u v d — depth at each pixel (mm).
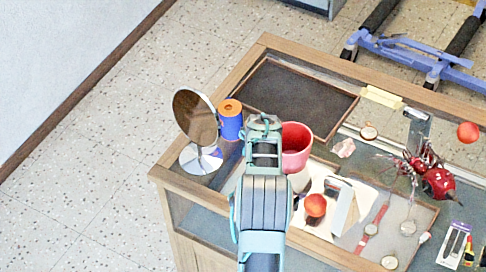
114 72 3460
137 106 3314
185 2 3760
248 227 1241
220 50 3517
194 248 2093
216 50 3518
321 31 3565
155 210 2948
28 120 3085
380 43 3319
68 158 3142
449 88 3285
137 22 3535
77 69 3256
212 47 3533
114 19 3361
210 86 3369
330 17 3590
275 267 1287
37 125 3151
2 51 2795
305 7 3660
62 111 3258
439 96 2016
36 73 3019
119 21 3402
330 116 1982
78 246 2857
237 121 1900
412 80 3328
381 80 2065
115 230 2896
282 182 1240
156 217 2926
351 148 1896
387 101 2012
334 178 1816
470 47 3445
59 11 3002
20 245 2873
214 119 1749
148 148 3154
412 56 3293
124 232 2888
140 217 2930
